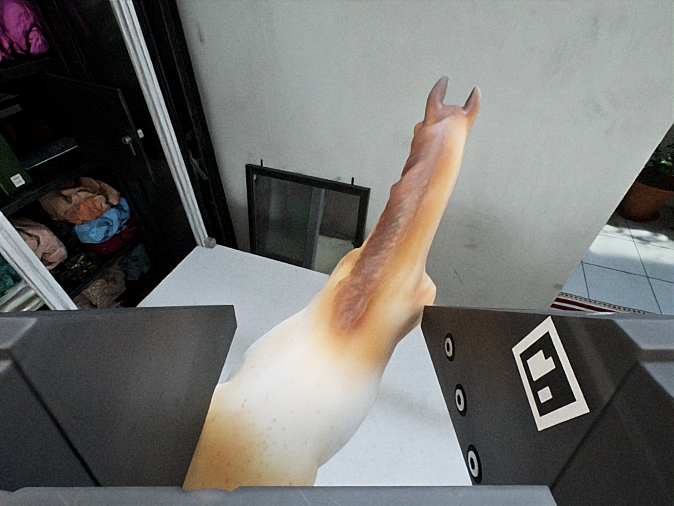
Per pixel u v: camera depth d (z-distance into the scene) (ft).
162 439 0.249
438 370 0.377
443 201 0.372
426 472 1.456
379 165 2.847
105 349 0.185
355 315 0.374
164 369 0.251
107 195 3.630
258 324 2.008
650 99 1.960
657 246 6.377
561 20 1.886
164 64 2.576
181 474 0.281
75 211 3.398
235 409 0.344
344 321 0.377
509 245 2.880
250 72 2.740
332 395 0.367
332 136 2.835
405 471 1.458
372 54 2.336
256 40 2.561
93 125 2.773
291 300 2.140
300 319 0.425
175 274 2.304
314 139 2.914
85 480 0.172
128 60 3.092
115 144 2.793
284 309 2.088
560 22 1.893
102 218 3.547
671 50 1.805
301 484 0.332
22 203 2.757
